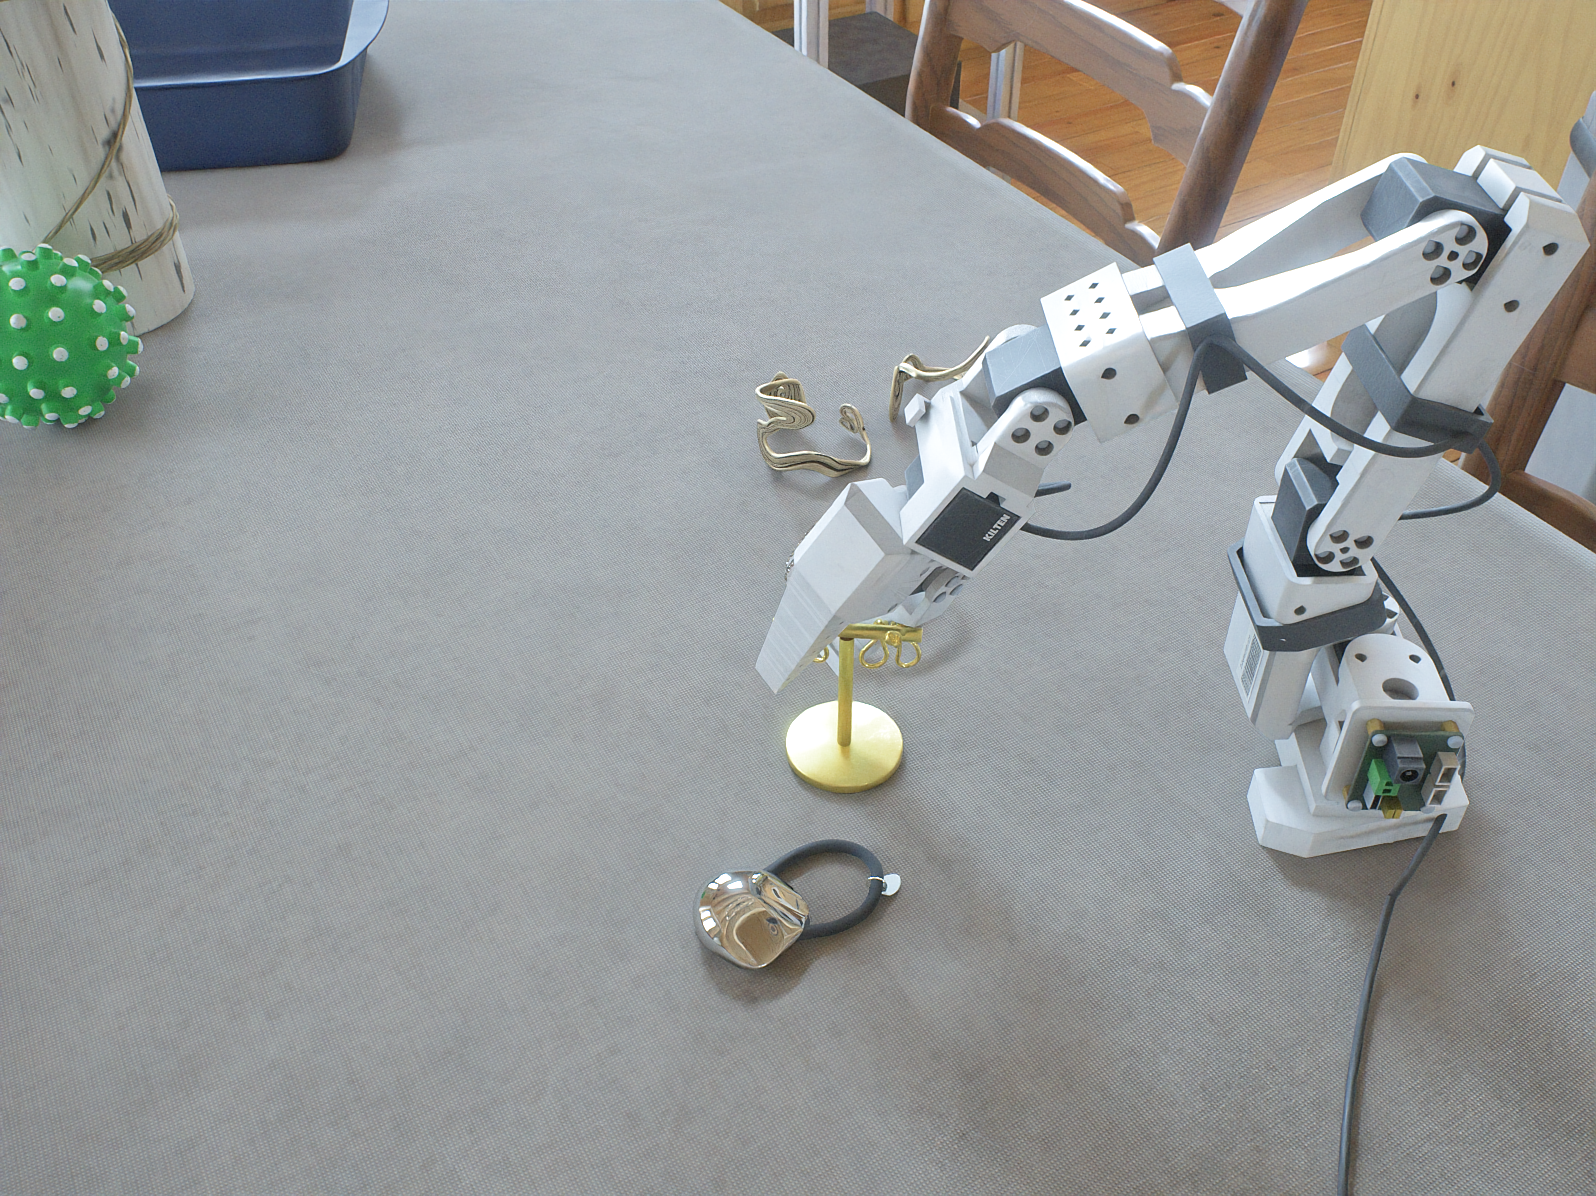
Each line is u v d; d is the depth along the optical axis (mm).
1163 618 683
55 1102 498
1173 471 772
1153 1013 523
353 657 665
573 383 838
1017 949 544
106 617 686
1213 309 458
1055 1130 489
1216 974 535
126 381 790
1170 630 677
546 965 539
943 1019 521
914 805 597
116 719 635
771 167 1055
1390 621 567
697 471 773
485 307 904
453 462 780
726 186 1032
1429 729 532
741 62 1201
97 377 776
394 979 534
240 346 870
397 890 565
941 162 1044
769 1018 522
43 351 750
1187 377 463
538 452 787
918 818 592
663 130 1105
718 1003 526
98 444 794
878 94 2513
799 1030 518
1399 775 517
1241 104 1139
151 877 570
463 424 807
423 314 898
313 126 1035
